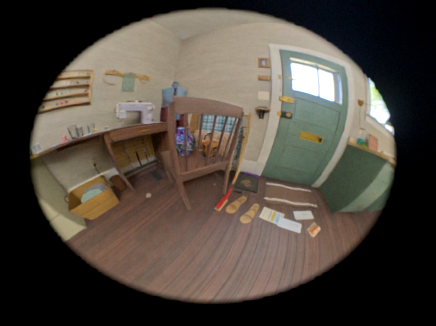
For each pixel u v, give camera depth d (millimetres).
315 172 745
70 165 243
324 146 590
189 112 294
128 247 178
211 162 605
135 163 974
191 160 617
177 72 866
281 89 564
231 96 840
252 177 1103
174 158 379
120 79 383
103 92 330
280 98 608
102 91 315
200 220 536
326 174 659
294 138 749
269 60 399
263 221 502
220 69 681
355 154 274
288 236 313
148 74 598
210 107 320
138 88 630
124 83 437
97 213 281
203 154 729
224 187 779
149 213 517
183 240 355
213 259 230
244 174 1169
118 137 441
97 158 521
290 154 843
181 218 535
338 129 419
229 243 349
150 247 243
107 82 294
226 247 319
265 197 753
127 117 713
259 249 272
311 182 806
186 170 487
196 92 962
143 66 462
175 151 363
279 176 1007
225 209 651
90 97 246
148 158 1154
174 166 406
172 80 944
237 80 705
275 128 803
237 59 528
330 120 444
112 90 397
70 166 242
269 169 1033
